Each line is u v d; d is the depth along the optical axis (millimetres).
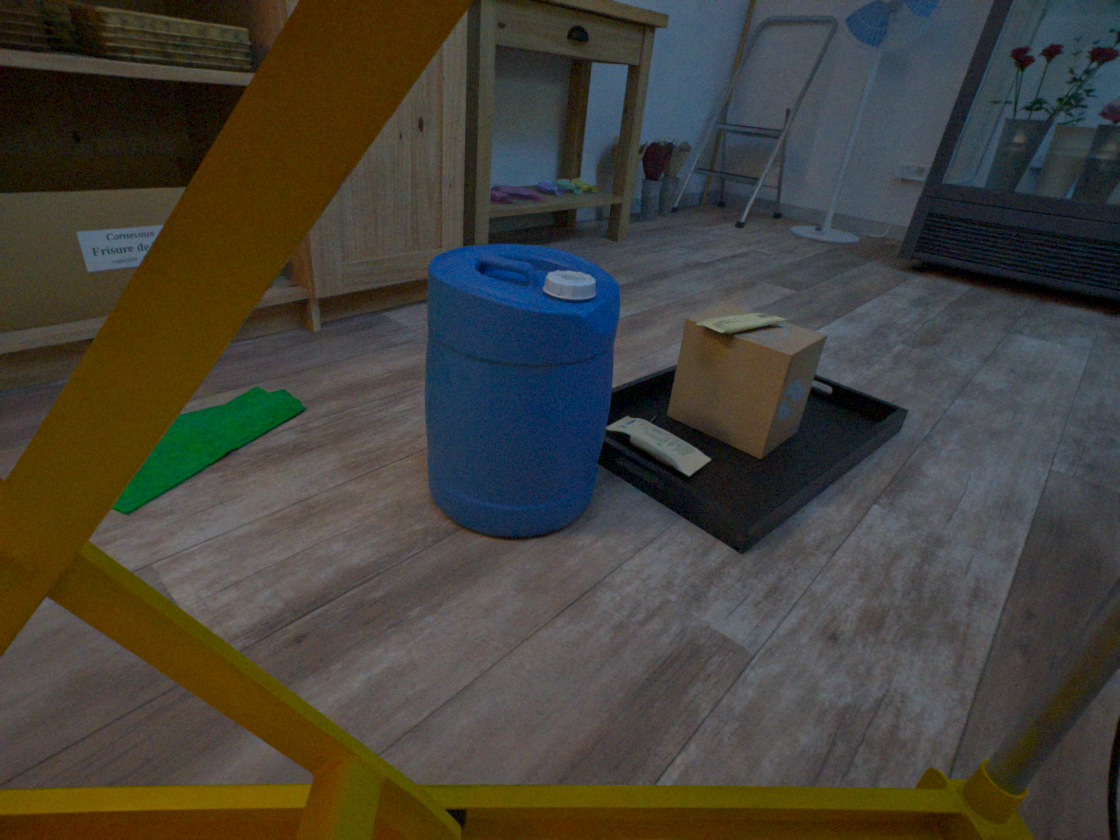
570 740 582
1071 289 2166
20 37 923
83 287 1096
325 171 186
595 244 2435
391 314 1554
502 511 800
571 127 2483
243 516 827
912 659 705
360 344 1371
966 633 748
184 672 299
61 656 618
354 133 181
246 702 311
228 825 396
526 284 791
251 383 1164
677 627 718
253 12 1176
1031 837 404
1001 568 864
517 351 693
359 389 1180
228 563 748
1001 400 1392
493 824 409
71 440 226
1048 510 1006
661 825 417
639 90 2241
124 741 548
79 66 950
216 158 183
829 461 993
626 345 1500
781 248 2674
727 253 2495
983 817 407
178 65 1069
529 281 774
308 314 1398
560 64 2403
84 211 1057
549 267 836
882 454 1125
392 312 1567
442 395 764
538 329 682
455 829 379
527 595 744
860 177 3132
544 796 391
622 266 2167
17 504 238
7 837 383
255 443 985
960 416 1299
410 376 1249
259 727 321
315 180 187
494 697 616
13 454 906
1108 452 1207
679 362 1119
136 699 583
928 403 1345
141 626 283
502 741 576
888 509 970
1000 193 2184
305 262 1334
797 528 906
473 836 401
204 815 394
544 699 619
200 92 1443
